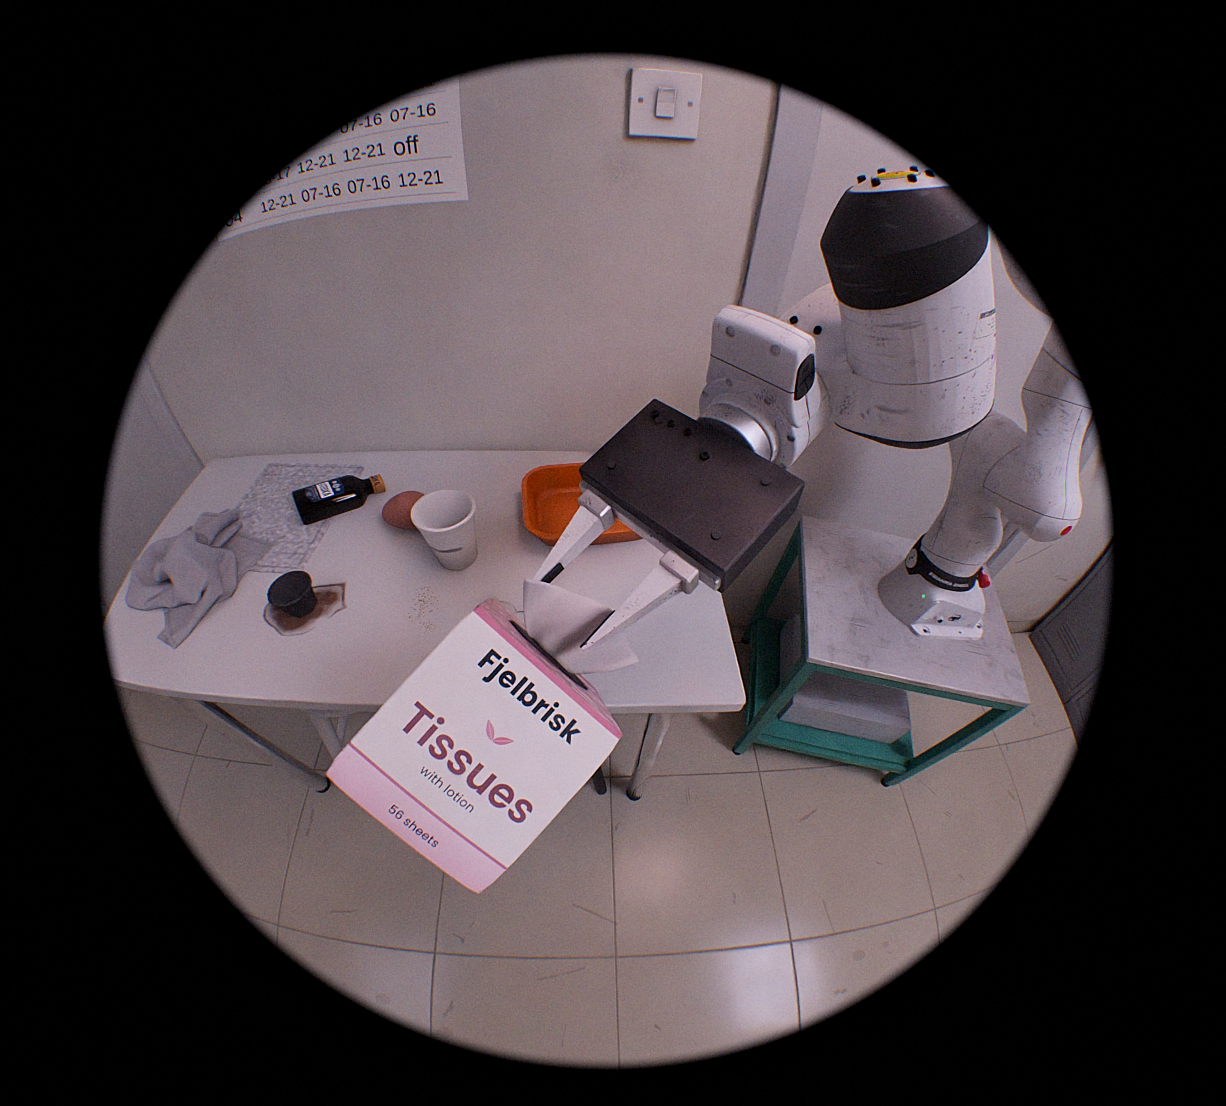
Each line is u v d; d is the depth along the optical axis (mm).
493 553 651
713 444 306
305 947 809
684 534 279
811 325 308
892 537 976
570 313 651
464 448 829
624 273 609
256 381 698
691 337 683
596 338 682
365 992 765
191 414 731
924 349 233
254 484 737
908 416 271
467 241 568
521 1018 770
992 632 806
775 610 1376
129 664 493
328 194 500
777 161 489
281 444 800
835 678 1055
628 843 1022
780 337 246
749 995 806
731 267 603
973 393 248
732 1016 777
